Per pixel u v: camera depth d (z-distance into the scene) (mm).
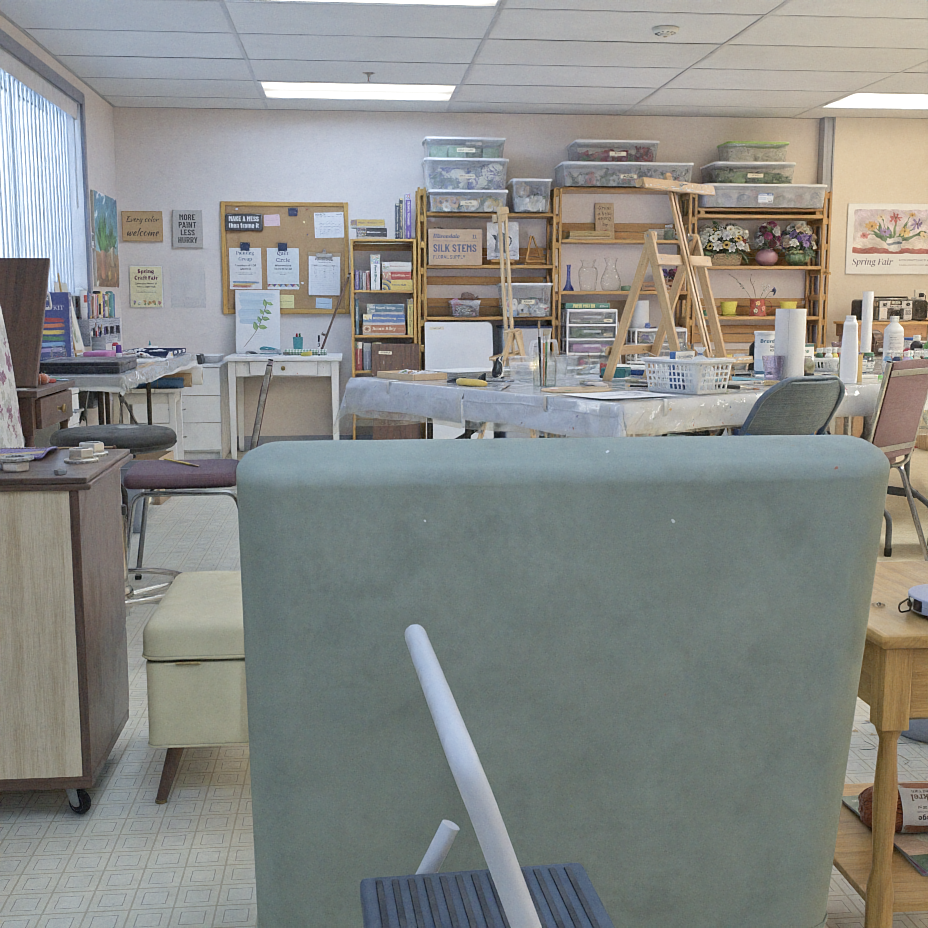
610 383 4417
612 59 6240
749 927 1538
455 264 7828
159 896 2034
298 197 7966
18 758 2283
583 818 1456
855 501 1350
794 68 6481
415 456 1304
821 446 1359
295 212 7953
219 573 2742
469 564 1328
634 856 1483
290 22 5408
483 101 7557
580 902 1118
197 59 6245
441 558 1322
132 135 7802
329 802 1412
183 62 6319
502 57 6191
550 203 8138
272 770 1396
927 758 2650
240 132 7869
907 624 1640
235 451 7545
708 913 1524
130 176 7837
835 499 1346
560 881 1155
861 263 8326
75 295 6628
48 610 2249
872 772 2571
